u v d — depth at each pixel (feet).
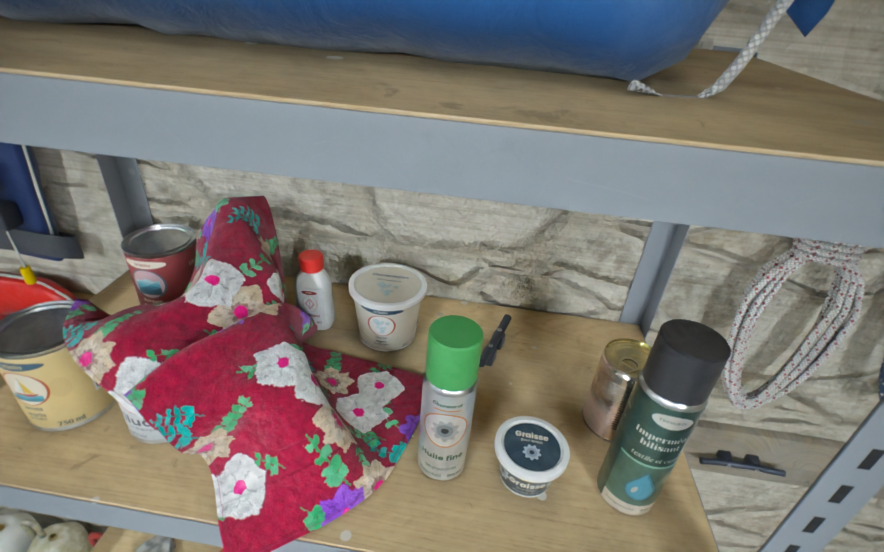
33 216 2.593
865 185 0.738
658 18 0.942
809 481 3.037
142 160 2.574
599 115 0.848
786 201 0.767
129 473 1.704
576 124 0.784
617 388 1.832
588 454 1.906
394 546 1.553
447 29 1.051
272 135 0.830
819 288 2.417
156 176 2.614
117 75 0.854
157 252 2.228
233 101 0.808
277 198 2.581
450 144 0.795
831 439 2.924
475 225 2.500
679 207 0.797
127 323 1.614
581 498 1.742
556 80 1.108
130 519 1.631
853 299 2.230
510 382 2.212
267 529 1.557
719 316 2.582
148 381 1.521
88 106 0.850
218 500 1.606
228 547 1.538
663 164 0.764
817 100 1.121
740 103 1.027
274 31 1.159
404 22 1.054
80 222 2.854
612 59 1.035
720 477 3.235
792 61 1.921
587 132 0.762
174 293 2.344
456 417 1.577
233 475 1.632
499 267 2.613
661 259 2.439
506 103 0.877
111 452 1.769
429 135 0.792
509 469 1.644
